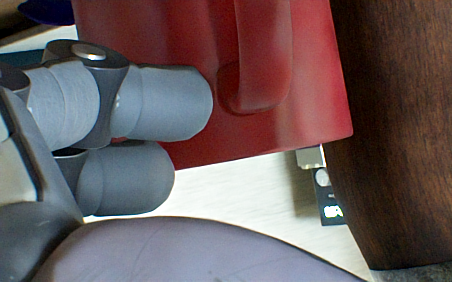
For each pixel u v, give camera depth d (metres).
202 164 0.332
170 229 0.097
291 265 0.093
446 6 0.417
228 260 0.093
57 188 0.110
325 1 0.358
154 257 0.094
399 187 0.421
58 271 0.096
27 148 0.116
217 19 0.330
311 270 0.093
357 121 0.433
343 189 0.450
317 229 2.908
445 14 0.416
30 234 0.100
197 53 0.330
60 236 0.101
